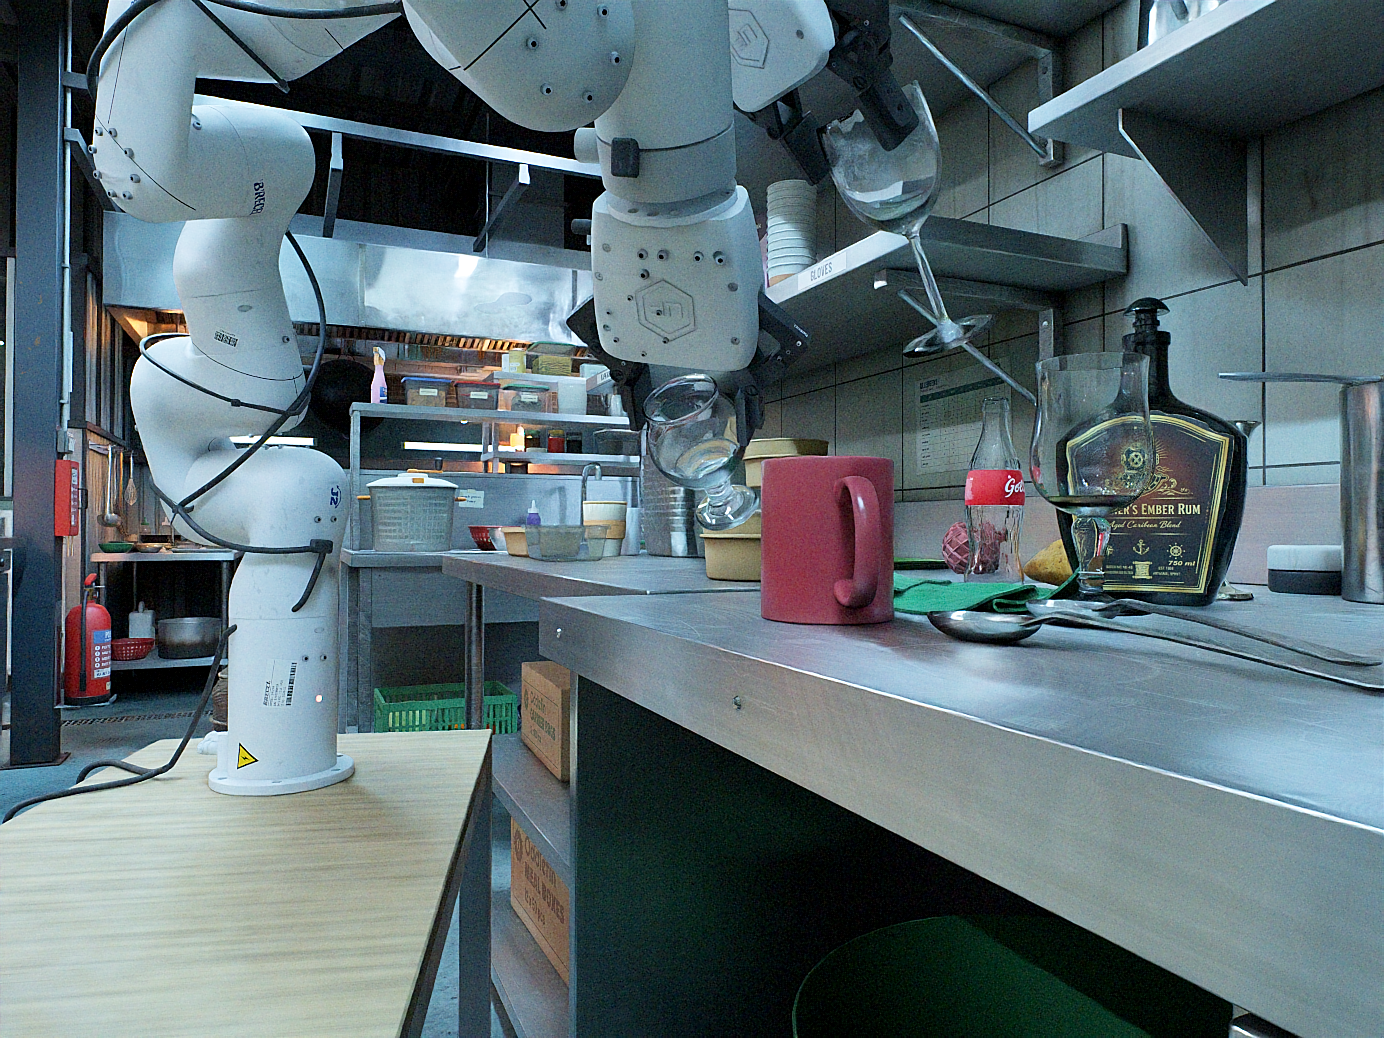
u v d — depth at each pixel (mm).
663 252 508
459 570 1704
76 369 4671
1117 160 1097
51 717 3576
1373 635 475
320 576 843
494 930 1724
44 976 478
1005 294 1126
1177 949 202
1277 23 719
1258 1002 185
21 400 3546
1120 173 1093
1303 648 374
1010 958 736
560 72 365
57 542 3624
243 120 714
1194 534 630
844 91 1312
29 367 3557
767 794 782
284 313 810
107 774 870
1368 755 221
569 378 4009
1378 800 184
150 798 793
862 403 1582
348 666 3507
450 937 2070
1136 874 212
